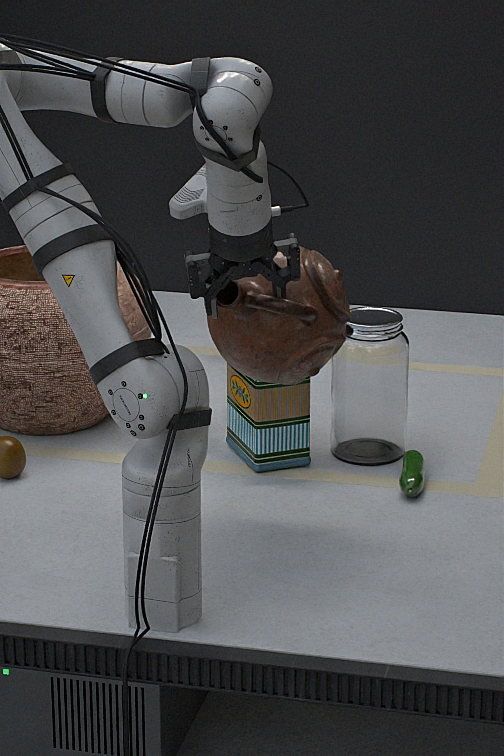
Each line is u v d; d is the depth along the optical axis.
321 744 2.912
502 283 3.298
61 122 3.383
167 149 3.355
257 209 2.155
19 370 2.673
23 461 2.621
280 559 2.387
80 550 2.412
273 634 2.198
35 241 2.123
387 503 2.552
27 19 3.332
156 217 3.404
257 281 2.358
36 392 2.697
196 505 2.179
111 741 2.800
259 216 2.164
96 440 2.765
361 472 2.653
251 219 2.160
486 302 3.317
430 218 3.288
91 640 2.190
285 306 2.294
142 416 2.095
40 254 2.120
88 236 2.112
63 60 2.161
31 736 2.830
